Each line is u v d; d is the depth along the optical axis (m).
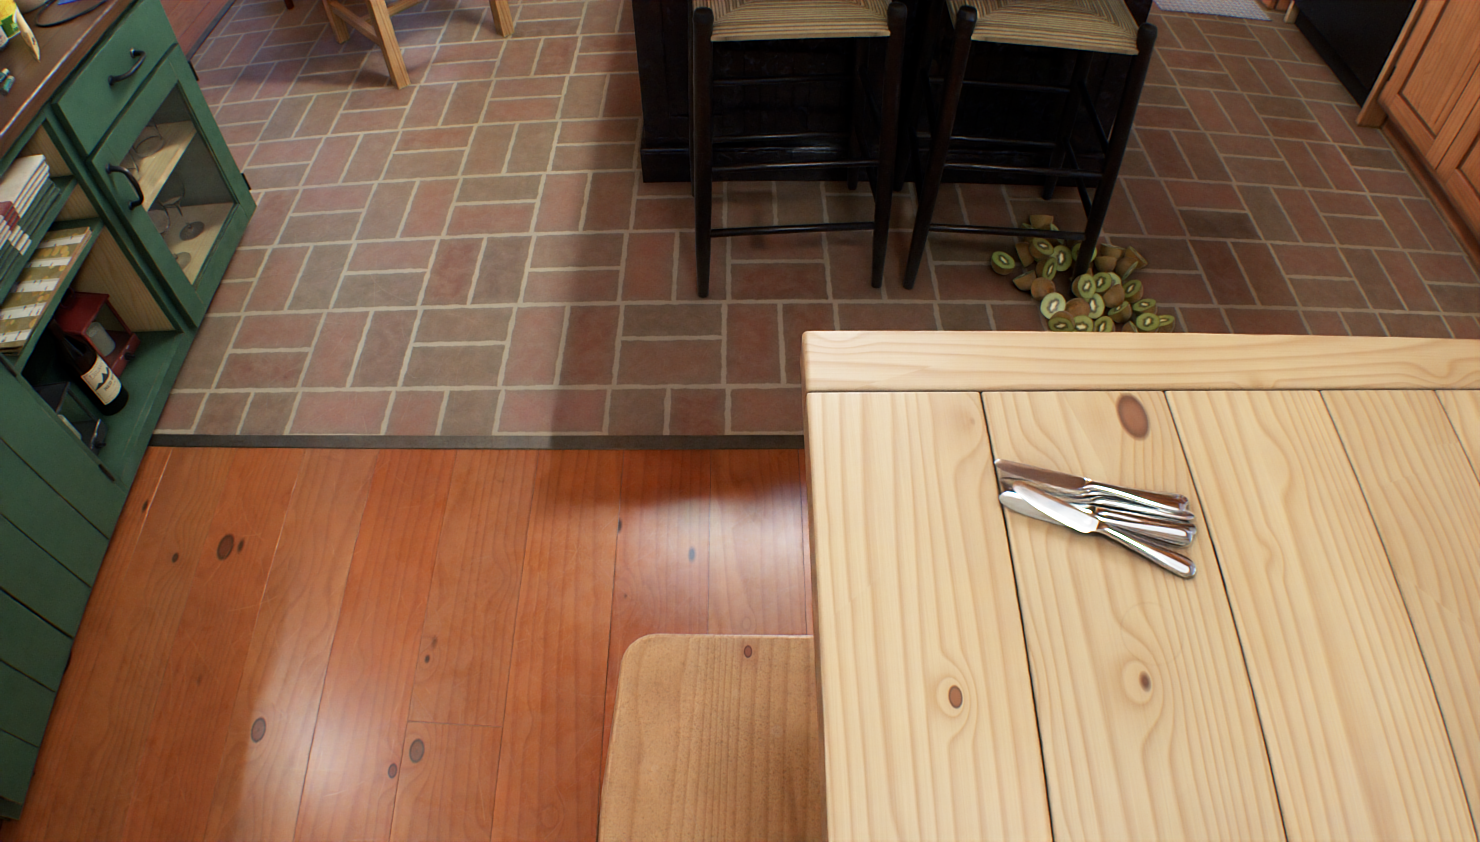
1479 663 0.607
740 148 2.060
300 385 1.797
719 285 1.932
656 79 1.920
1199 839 0.552
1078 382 0.801
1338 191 2.129
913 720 0.620
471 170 2.207
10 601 1.204
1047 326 1.843
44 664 1.271
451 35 2.637
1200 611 0.659
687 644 0.978
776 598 1.492
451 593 1.508
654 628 1.465
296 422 1.739
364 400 1.768
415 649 1.444
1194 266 1.950
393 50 2.370
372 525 1.591
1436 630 0.630
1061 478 0.726
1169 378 0.802
